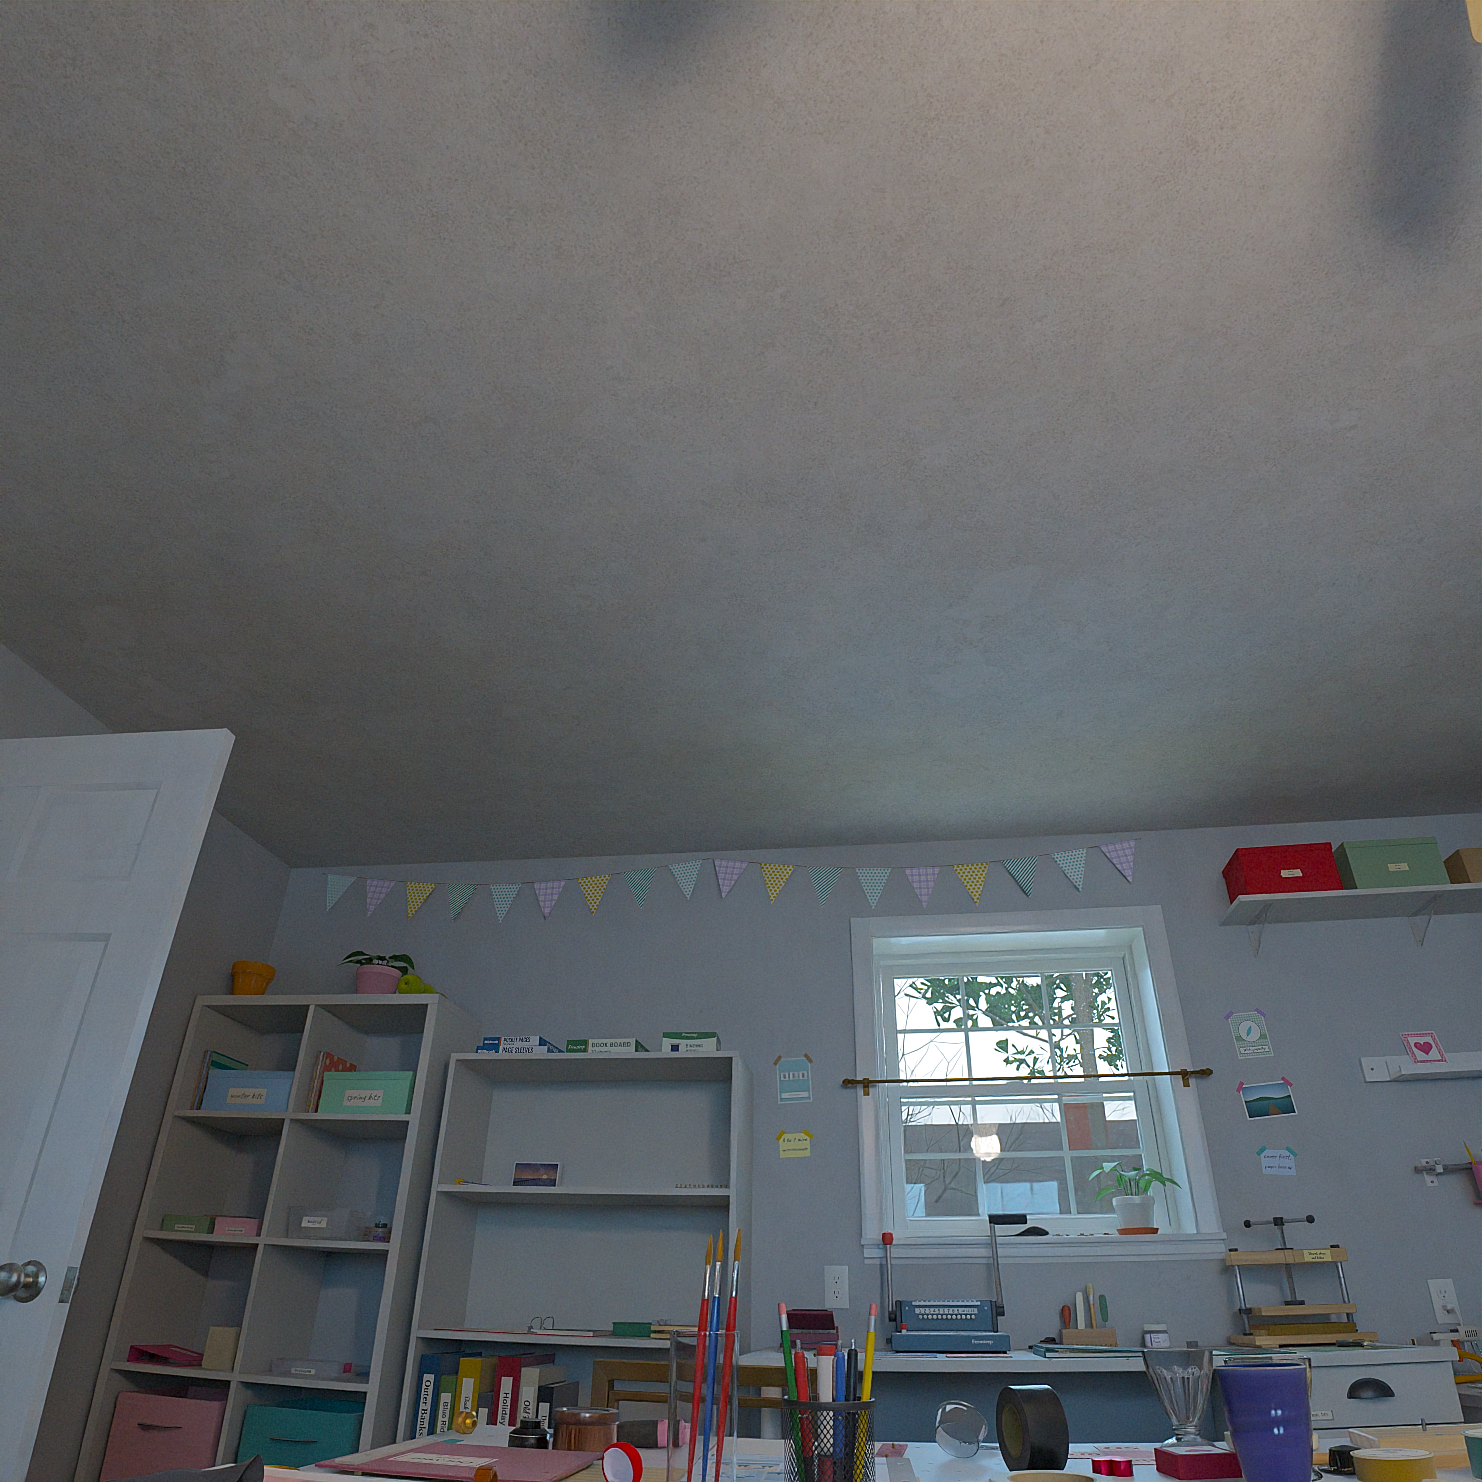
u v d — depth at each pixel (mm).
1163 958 3109
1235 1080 2904
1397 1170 2707
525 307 1631
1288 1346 2388
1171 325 1632
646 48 1275
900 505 2026
